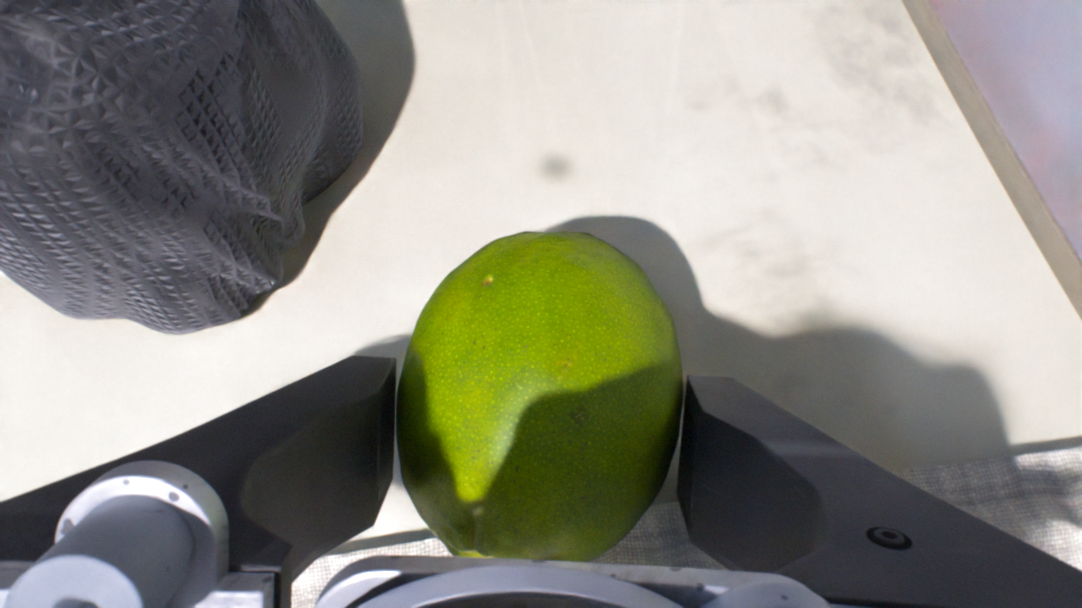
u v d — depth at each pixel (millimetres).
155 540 96
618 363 162
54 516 117
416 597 79
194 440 141
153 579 93
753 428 159
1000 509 201
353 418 160
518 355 159
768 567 152
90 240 184
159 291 209
